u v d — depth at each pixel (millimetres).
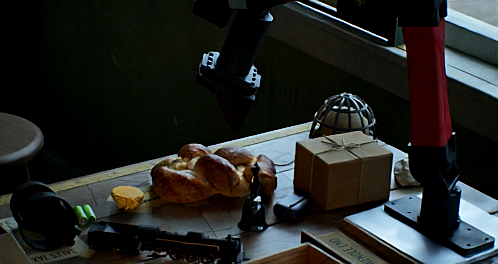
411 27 2099
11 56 4308
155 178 2294
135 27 3853
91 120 4173
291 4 3188
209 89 2245
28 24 4306
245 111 2269
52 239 2148
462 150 2861
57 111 4350
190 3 3599
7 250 1855
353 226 2203
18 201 2183
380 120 3060
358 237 2197
